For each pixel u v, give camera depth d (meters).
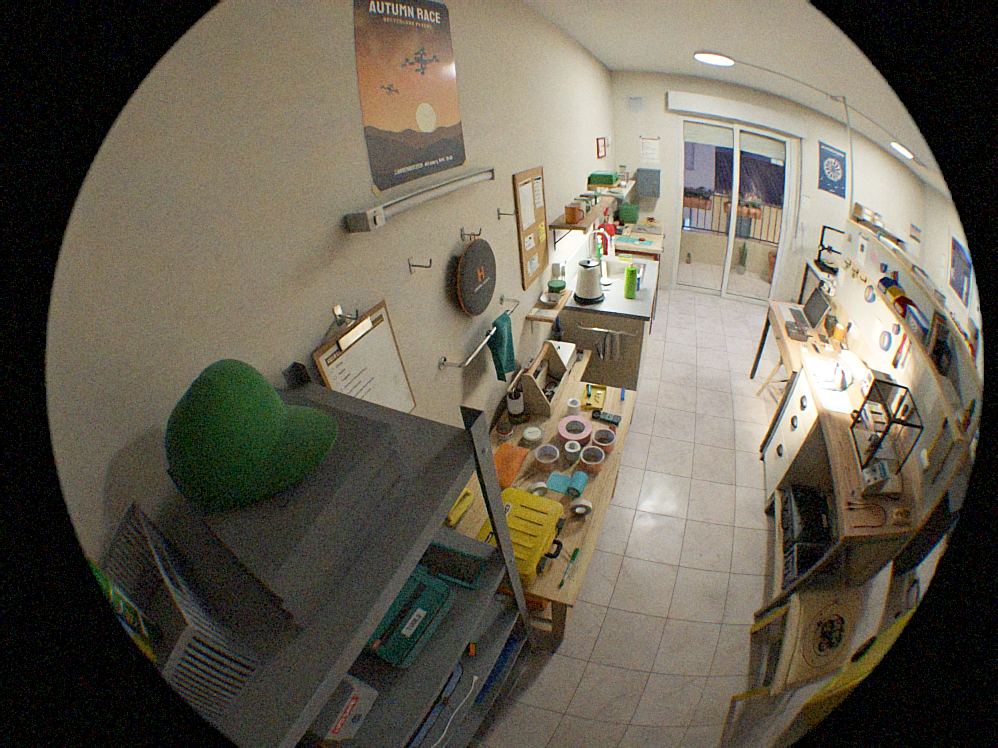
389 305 0.856
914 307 0.797
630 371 2.124
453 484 0.417
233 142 0.372
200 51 0.166
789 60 0.977
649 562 1.650
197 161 0.320
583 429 1.443
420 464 0.443
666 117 2.964
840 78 0.701
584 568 0.990
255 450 0.297
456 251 1.085
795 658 0.660
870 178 2.011
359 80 0.562
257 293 0.516
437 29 0.695
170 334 0.363
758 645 1.077
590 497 1.202
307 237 0.591
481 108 1.023
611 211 3.512
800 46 0.651
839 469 0.952
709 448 2.205
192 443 0.246
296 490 0.305
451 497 0.416
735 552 1.574
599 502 1.181
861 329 1.541
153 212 0.275
